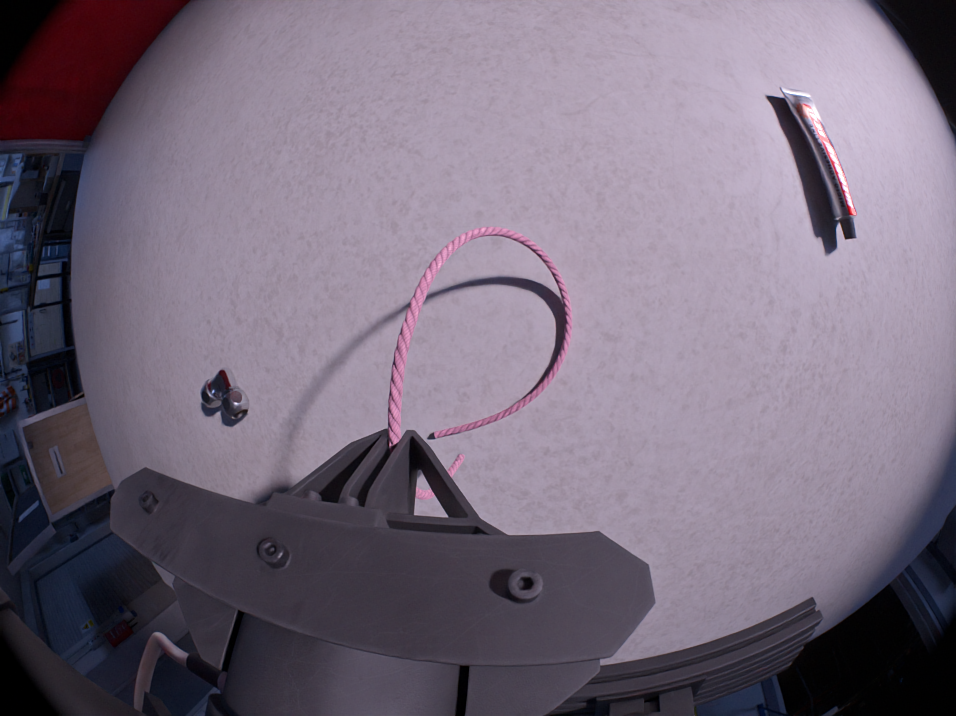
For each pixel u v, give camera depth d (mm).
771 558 181
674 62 141
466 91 179
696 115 148
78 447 845
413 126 191
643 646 223
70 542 1506
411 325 113
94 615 842
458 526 83
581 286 188
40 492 500
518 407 204
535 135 176
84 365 431
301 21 187
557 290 191
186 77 230
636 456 197
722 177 153
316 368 238
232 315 252
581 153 173
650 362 186
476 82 176
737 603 195
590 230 181
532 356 202
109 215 312
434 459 101
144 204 274
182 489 52
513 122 177
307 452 256
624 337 187
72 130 260
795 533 173
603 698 195
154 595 1342
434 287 207
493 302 201
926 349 101
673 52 138
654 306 180
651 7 130
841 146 110
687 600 206
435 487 110
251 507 51
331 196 212
